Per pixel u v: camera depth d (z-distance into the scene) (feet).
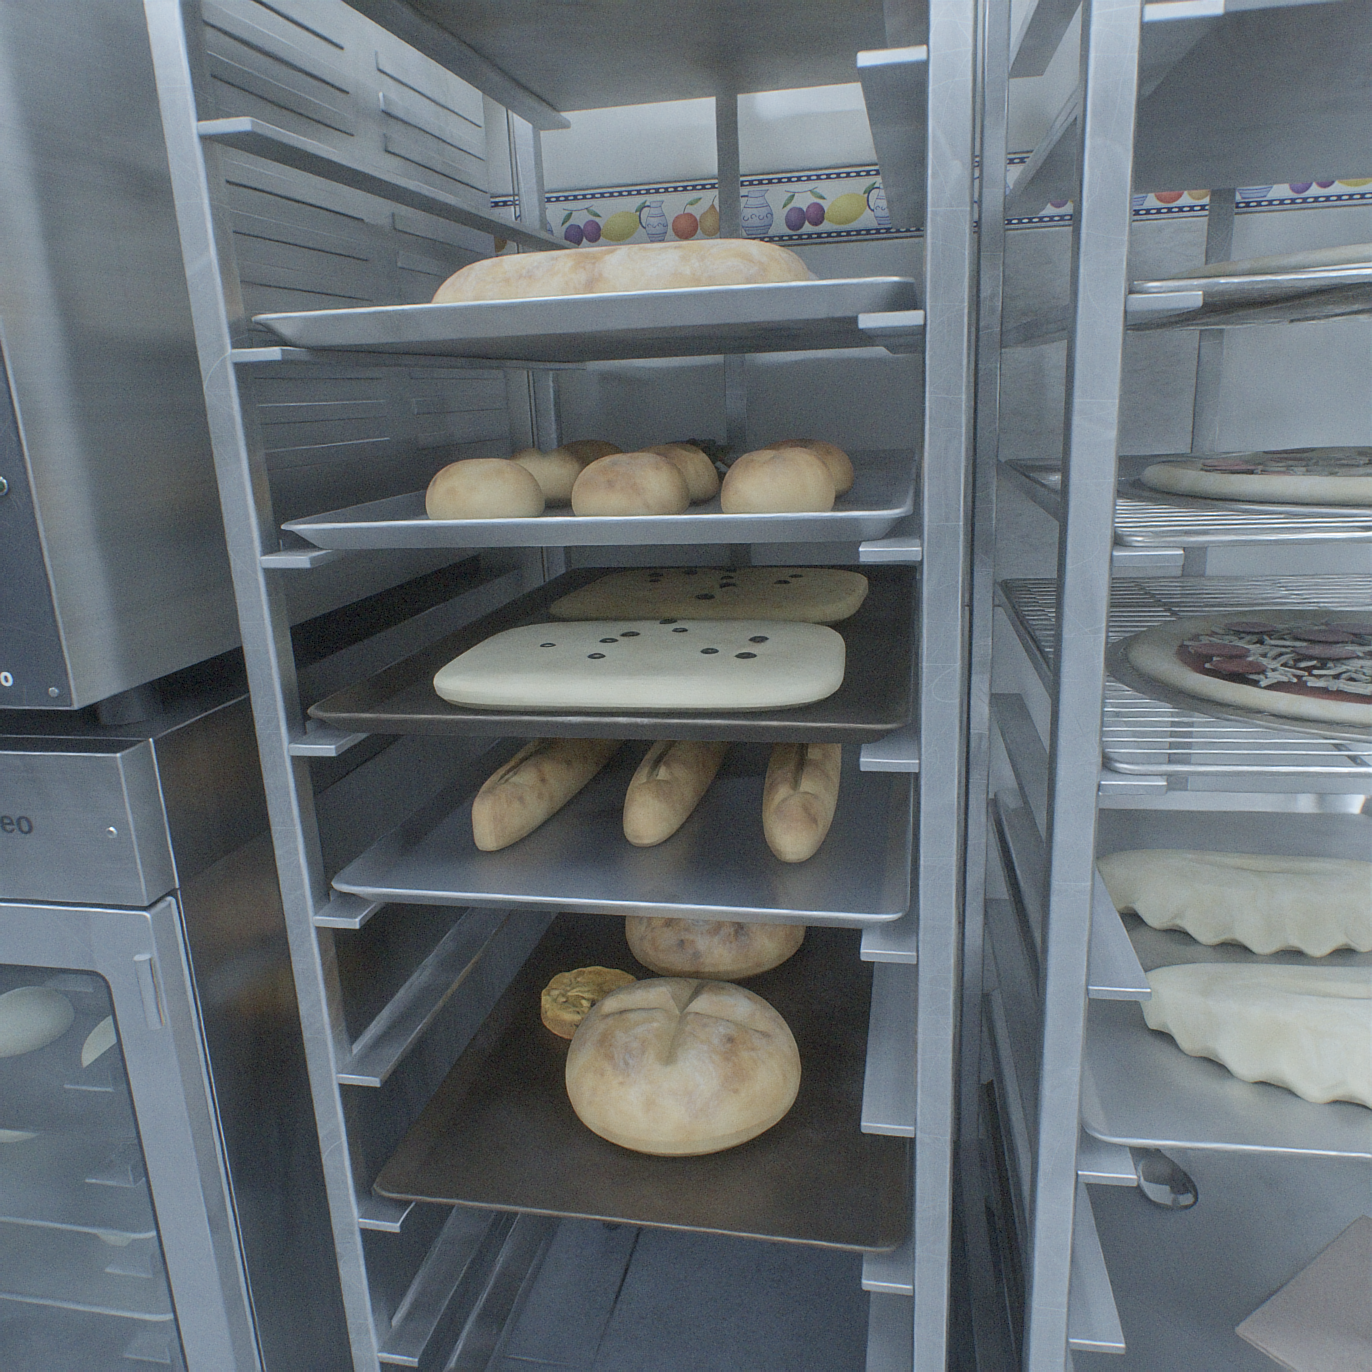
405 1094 3.441
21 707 2.111
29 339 1.963
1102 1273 2.429
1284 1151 2.104
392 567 3.317
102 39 2.129
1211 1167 3.302
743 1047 2.872
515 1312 3.760
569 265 2.290
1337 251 1.911
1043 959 2.081
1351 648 2.464
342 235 3.011
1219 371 3.579
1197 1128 2.253
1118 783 1.942
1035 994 2.761
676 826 2.798
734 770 3.272
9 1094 3.151
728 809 2.971
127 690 2.385
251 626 2.309
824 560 4.273
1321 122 2.487
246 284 2.588
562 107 3.672
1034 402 3.969
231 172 2.509
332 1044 2.571
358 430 3.108
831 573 3.650
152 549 2.283
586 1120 2.889
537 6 2.714
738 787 3.131
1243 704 2.176
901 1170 2.687
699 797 2.970
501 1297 3.470
